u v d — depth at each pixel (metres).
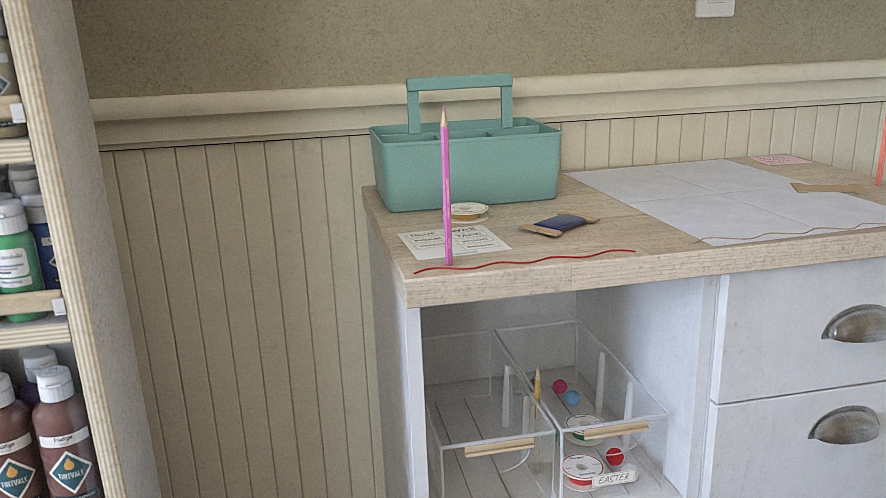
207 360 1.211
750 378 0.888
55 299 0.612
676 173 1.163
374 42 1.114
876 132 1.341
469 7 1.127
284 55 1.093
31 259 0.619
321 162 1.152
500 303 1.251
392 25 1.112
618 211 0.959
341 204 1.178
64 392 0.665
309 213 1.172
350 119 1.128
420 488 0.861
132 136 1.071
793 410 0.917
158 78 1.067
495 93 1.147
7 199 0.620
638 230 0.874
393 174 0.969
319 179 1.159
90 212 0.649
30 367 0.696
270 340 1.223
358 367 1.270
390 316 0.942
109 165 1.089
